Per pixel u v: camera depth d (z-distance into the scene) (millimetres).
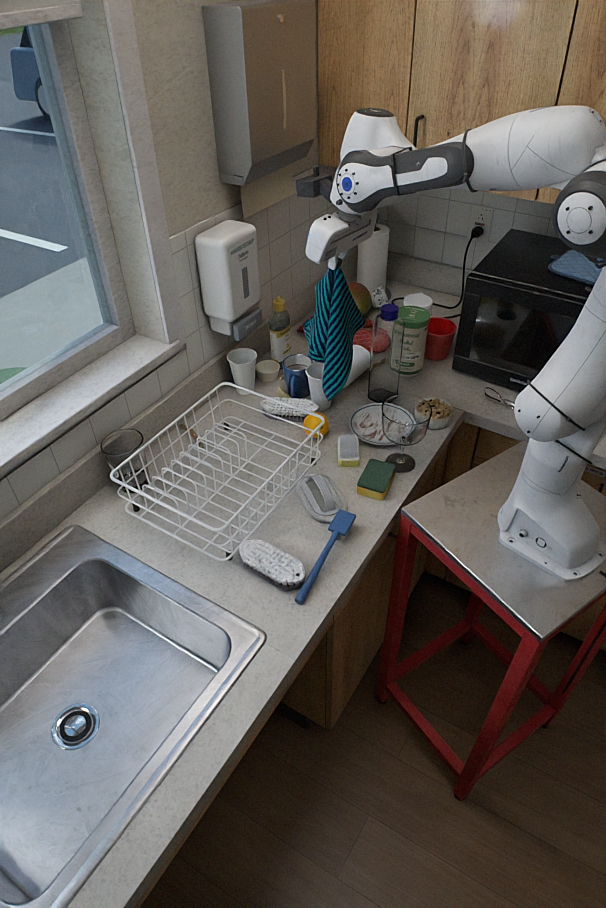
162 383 1434
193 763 893
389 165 917
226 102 1233
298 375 1546
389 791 1631
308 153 1638
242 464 1406
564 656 1930
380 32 1393
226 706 962
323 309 1313
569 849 1504
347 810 1596
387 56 1417
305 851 1521
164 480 1228
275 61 1235
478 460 1664
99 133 1130
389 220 2024
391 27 1373
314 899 1438
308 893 1448
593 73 1215
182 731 928
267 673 1005
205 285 1405
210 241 1321
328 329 1316
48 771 1023
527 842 1521
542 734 1739
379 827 1562
